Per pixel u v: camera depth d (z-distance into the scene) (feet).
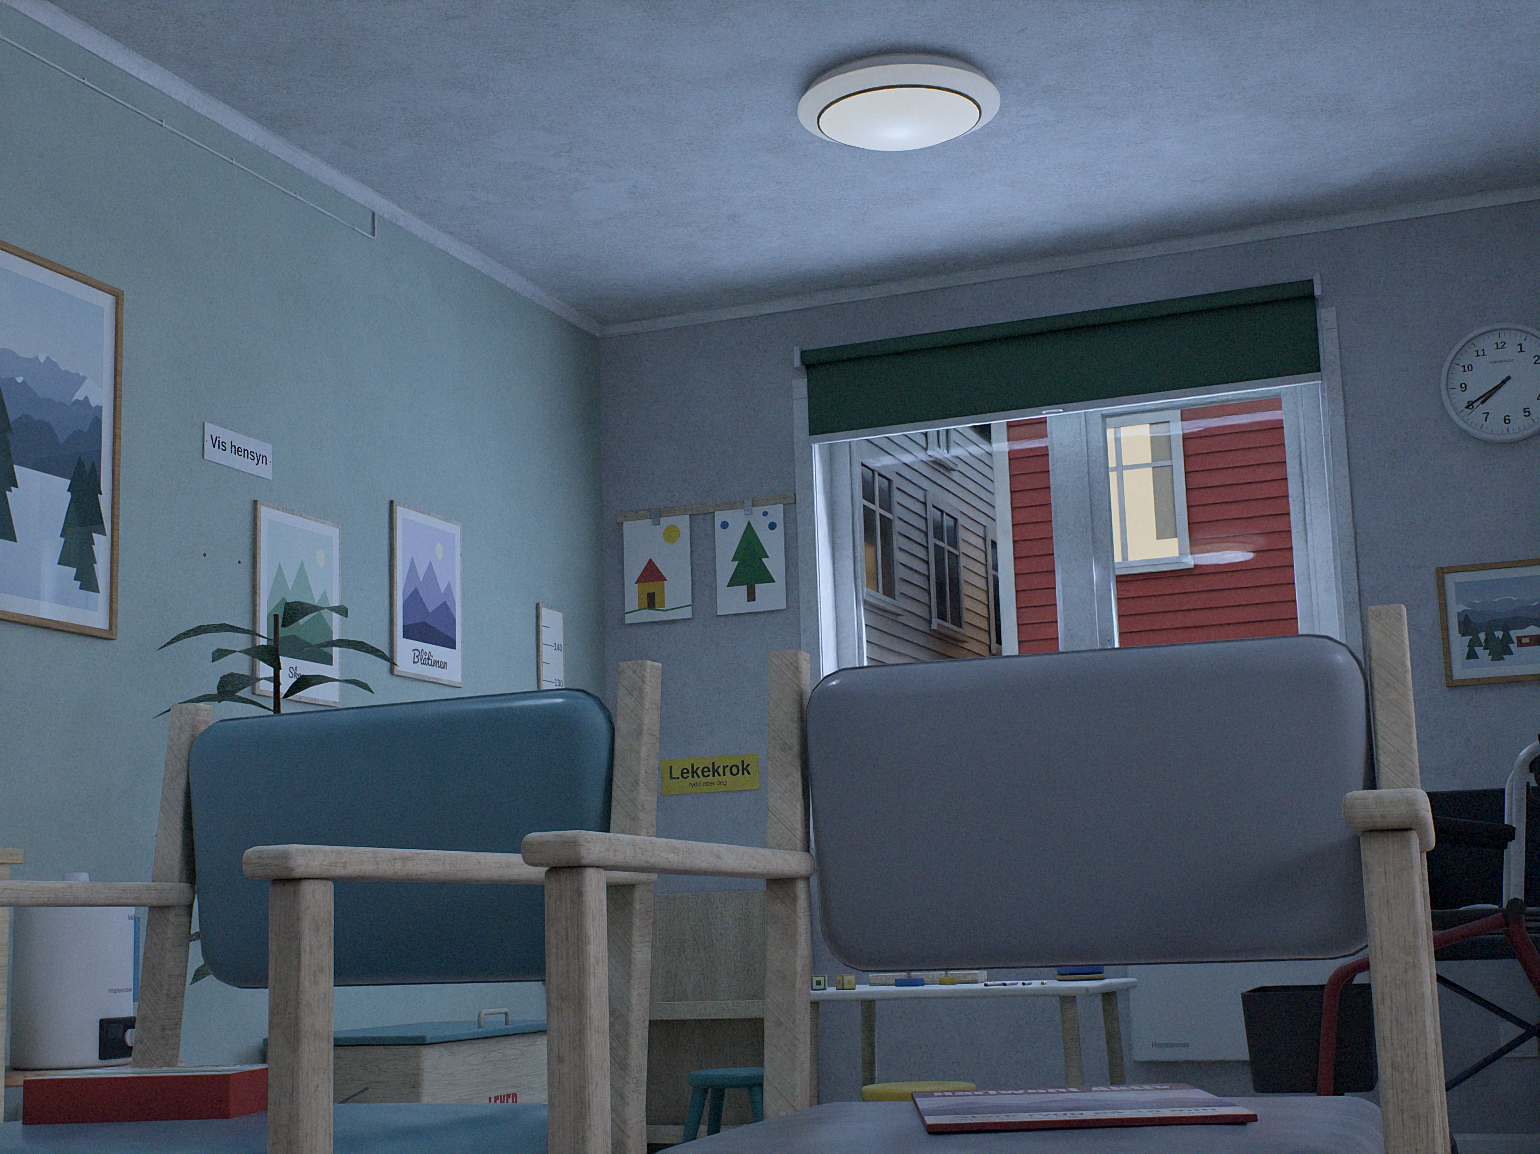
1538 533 16.973
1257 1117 4.356
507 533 18.332
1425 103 15.500
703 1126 18.007
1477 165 16.819
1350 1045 11.620
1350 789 5.460
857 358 19.340
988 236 18.145
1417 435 17.436
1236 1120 4.355
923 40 14.115
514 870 5.317
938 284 19.169
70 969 11.008
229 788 6.593
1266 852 5.492
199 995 13.784
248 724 6.626
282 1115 4.520
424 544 16.922
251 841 6.545
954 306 19.124
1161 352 18.283
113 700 13.251
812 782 5.922
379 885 6.345
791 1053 5.705
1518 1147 16.346
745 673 19.374
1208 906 5.543
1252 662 5.541
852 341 19.450
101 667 13.173
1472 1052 16.603
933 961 5.793
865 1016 16.365
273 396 15.198
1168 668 5.605
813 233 17.917
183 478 14.126
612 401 20.296
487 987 17.293
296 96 14.693
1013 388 18.739
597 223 17.489
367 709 6.470
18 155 12.887
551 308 19.464
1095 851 5.622
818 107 14.702
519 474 18.641
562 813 6.108
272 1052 4.553
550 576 19.021
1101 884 5.620
